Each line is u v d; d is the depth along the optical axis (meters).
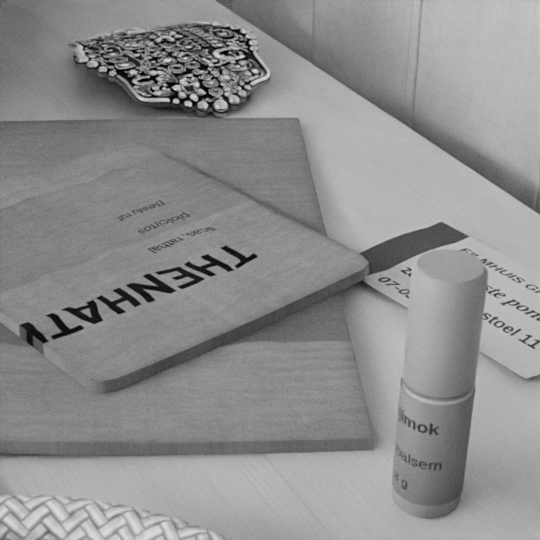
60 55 0.592
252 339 0.385
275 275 0.409
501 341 0.394
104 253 0.419
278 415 0.353
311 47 0.680
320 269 0.412
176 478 0.336
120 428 0.345
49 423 0.345
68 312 0.387
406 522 0.323
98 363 0.365
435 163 0.503
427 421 0.309
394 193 0.479
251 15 0.731
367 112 0.543
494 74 0.547
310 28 0.676
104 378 0.358
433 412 0.307
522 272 0.430
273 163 0.489
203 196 0.455
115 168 0.473
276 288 0.402
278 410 0.355
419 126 0.607
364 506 0.328
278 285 0.404
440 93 0.586
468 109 0.569
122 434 0.343
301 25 0.683
